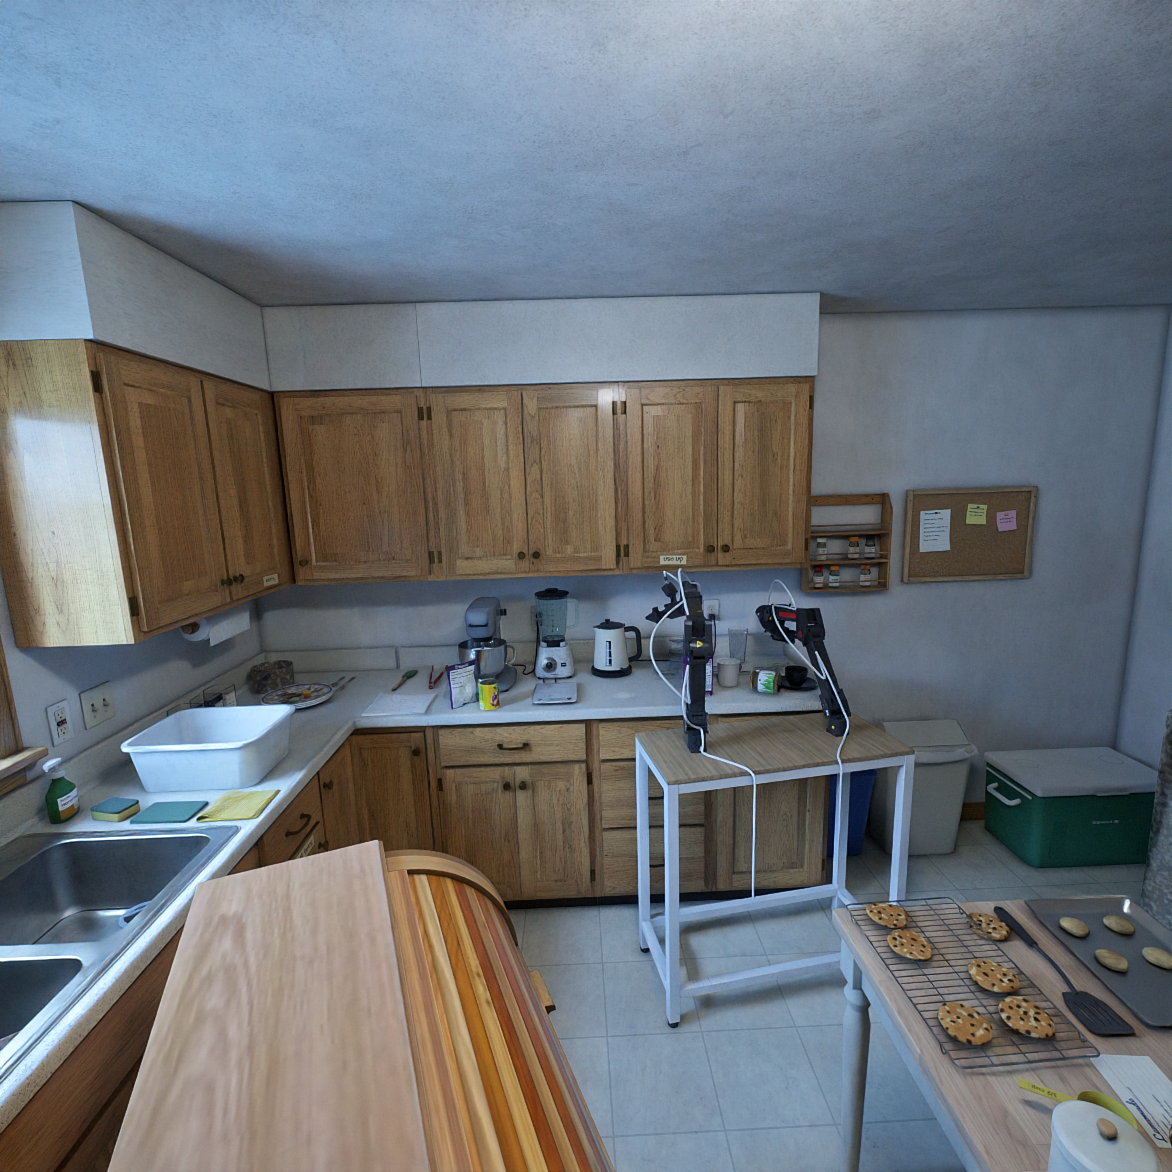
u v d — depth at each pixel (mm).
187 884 1340
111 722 1928
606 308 2332
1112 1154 777
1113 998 1173
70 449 1526
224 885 1044
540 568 2504
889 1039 1924
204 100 1082
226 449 2053
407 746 2344
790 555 2523
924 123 1226
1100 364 2741
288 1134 637
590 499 2464
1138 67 1073
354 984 827
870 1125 1673
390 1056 721
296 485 2420
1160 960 1241
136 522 1611
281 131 1183
